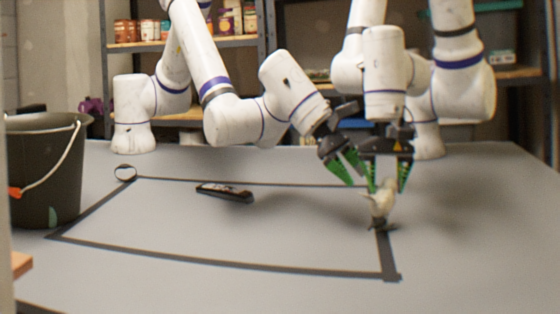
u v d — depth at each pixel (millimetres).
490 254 735
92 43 3113
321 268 825
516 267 668
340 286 750
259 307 728
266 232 1027
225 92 1215
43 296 824
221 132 1151
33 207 1148
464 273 698
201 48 1324
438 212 969
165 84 1910
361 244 892
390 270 767
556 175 1008
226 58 2662
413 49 2066
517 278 636
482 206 945
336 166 990
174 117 2329
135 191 1421
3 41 3291
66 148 1174
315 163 1519
